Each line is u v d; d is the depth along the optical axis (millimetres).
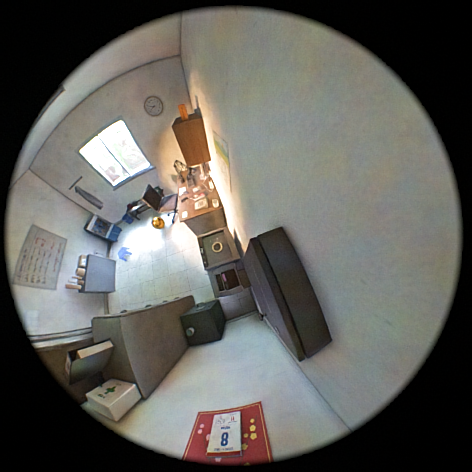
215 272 991
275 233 229
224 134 351
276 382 271
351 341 80
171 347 635
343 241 97
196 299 1568
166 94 729
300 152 111
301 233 175
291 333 142
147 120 927
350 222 83
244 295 1583
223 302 1546
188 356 662
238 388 289
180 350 703
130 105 623
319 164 94
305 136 91
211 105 329
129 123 821
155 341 534
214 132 469
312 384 182
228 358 573
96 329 318
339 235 101
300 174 130
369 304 64
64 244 810
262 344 638
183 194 1560
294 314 157
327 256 128
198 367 505
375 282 60
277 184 194
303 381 219
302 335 137
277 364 389
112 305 1406
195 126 669
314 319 147
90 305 1006
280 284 183
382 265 53
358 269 81
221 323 1143
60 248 717
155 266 1813
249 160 262
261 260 206
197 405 192
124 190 1707
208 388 307
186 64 333
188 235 2076
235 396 241
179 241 2026
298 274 189
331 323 128
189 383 345
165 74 484
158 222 1873
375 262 60
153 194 1699
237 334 931
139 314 543
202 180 1684
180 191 1598
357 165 56
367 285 69
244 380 338
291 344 139
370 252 65
